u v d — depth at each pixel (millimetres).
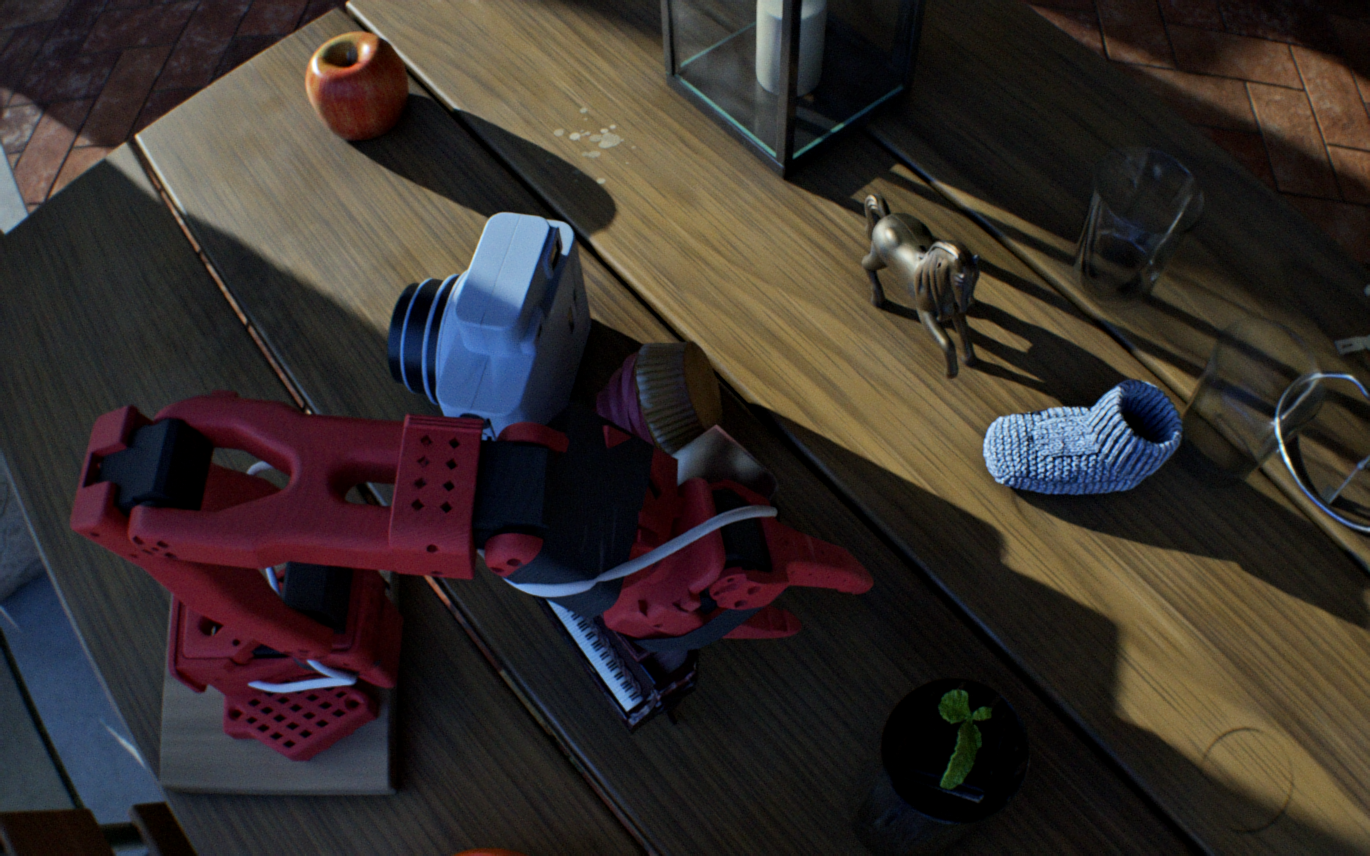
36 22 2081
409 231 752
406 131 799
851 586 471
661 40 841
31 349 711
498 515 377
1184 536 634
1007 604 616
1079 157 780
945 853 548
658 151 783
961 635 608
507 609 618
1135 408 638
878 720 585
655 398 615
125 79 1944
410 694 593
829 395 684
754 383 688
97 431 388
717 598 429
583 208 758
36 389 694
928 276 639
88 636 605
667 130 793
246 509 368
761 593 428
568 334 652
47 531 640
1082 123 797
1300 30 1979
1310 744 567
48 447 671
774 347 701
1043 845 548
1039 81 819
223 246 750
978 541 635
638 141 788
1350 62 1941
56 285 739
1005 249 739
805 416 677
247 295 728
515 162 781
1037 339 703
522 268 586
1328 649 595
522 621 615
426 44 847
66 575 625
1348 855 531
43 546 635
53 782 1277
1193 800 556
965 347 687
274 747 544
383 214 760
